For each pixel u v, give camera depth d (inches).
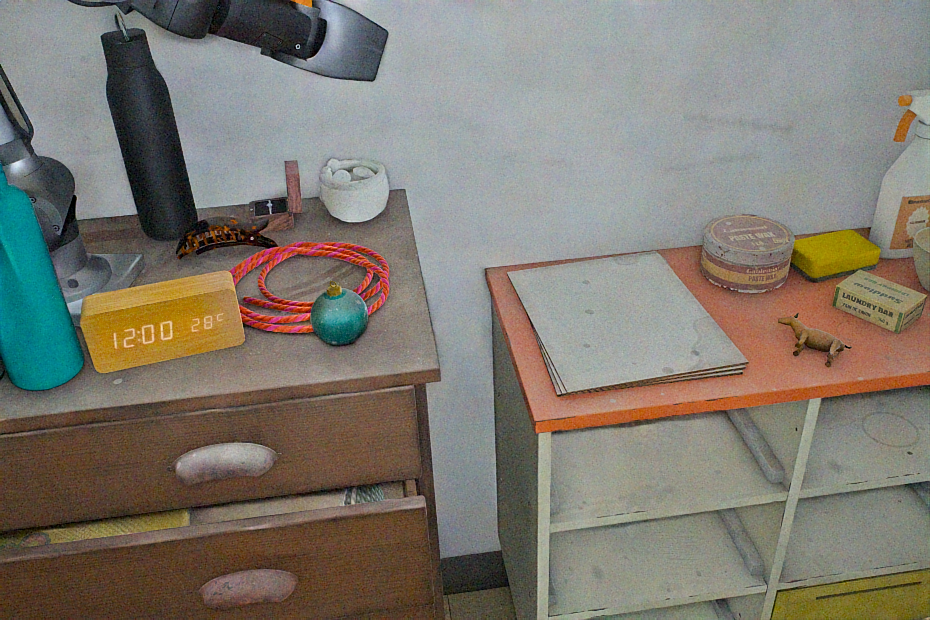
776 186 51.92
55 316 32.60
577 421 40.19
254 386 33.47
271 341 36.02
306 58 38.52
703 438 49.52
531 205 50.26
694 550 52.06
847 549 51.66
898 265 50.16
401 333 36.14
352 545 36.77
